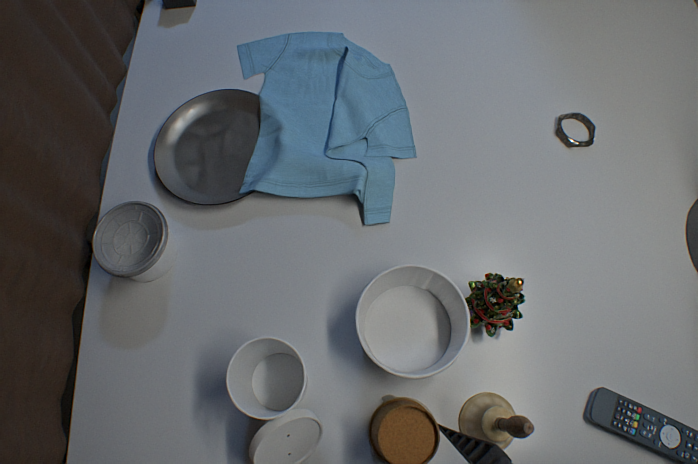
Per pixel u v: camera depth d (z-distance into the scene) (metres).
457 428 0.597
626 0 0.925
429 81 0.830
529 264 0.688
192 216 0.728
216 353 0.641
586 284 0.674
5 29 0.519
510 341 0.643
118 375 0.628
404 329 0.645
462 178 0.749
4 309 0.512
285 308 0.667
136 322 0.659
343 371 0.630
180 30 0.896
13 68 0.542
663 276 0.676
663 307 0.656
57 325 0.616
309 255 0.699
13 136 0.532
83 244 0.693
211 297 0.674
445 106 0.807
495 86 0.825
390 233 0.712
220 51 0.869
